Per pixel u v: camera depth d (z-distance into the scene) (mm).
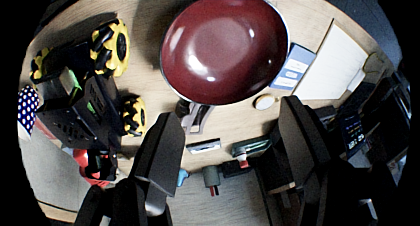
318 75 262
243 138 444
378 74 314
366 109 577
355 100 416
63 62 84
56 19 63
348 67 255
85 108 98
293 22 161
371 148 653
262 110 316
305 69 233
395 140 443
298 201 405
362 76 277
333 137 785
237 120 347
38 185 122
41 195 117
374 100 493
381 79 386
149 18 128
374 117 715
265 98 281
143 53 163
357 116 530
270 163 582
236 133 404
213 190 573
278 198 551
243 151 481
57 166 259
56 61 78
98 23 106
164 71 140
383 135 565
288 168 706
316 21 157
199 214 557
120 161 421
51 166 224
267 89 276
